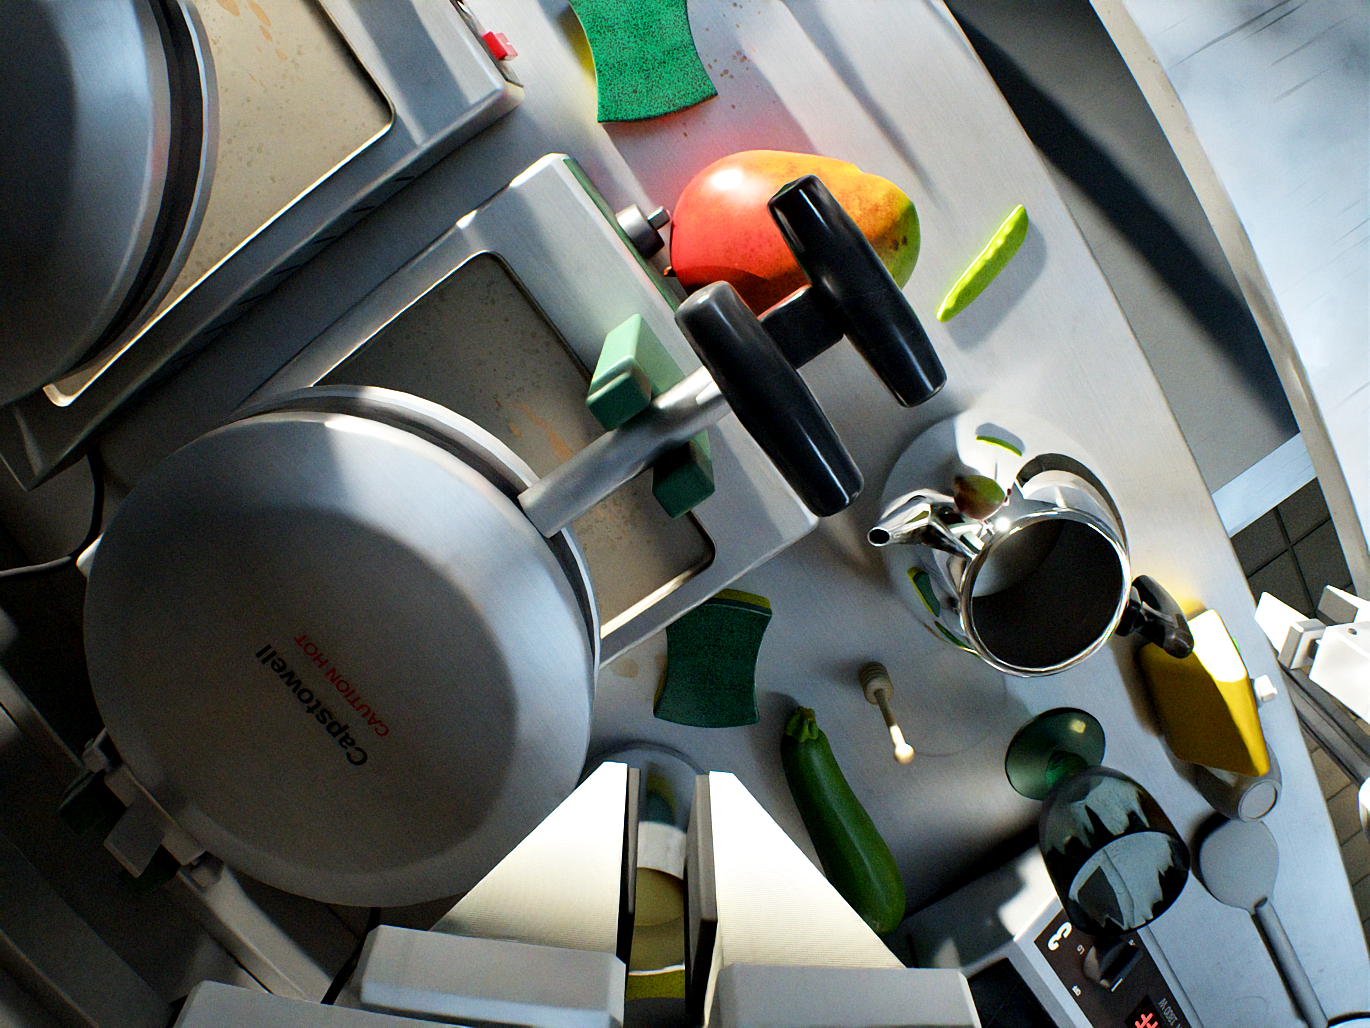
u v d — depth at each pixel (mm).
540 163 523
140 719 424
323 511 394
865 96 593
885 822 767
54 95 333
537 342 553
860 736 740
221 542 396
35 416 559
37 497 668
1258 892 793
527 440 571
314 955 738
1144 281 1269
